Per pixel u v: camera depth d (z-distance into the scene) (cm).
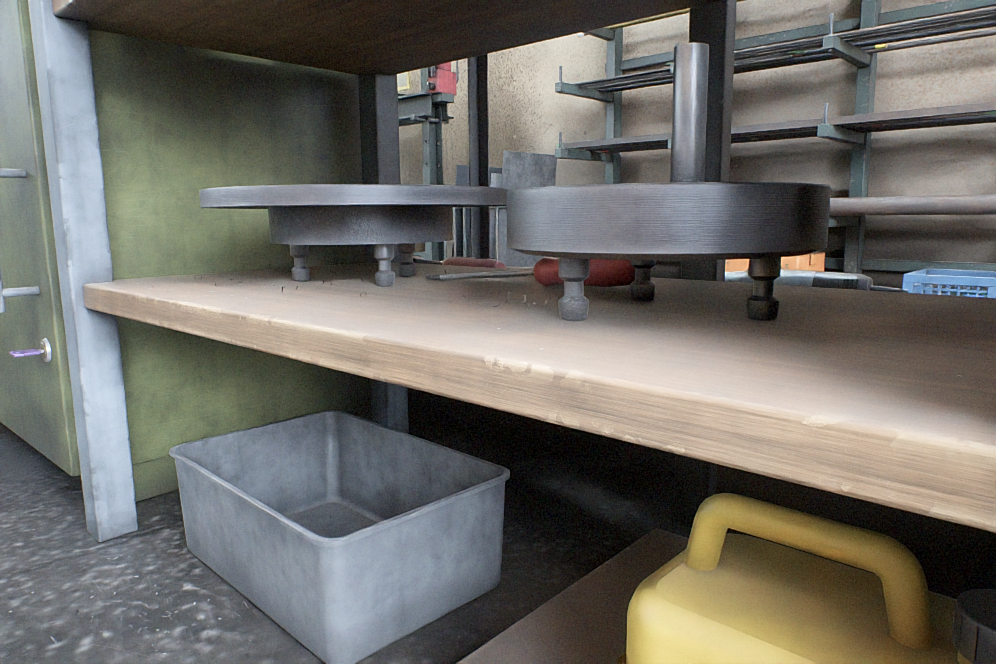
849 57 239.9
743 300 51.6
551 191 38.3
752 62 267.8
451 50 80.7
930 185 253.8
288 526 52.4
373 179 95.8
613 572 63.2
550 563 68.2
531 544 72.2
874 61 255.8
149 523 78.0
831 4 268.6
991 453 19.0
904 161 258.4
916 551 69.9
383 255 63.6
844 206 232.0
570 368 29.3
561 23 69.8
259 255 91.3
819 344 34.1
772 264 41.0
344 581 50.9
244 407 91.9
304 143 94.5
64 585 64.9
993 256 243.6
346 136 99.3
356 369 39.0
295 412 97.7
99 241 70.4
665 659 32.0
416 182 444.5
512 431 110.0
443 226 66.9
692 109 35.6
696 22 68.5
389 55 82.9
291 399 97.0
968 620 27.5
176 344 84.5
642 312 45.8
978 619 27.2
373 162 95.4
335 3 62.6
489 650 52.1
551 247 38.8
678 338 36.1
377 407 101.8
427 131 373.5
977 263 242.8
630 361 30.5
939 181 251.7
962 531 74.2
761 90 290.6
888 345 33.7
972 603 28.4
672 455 98.4
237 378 90.8
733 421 24.0
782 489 85.9
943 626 31.1
